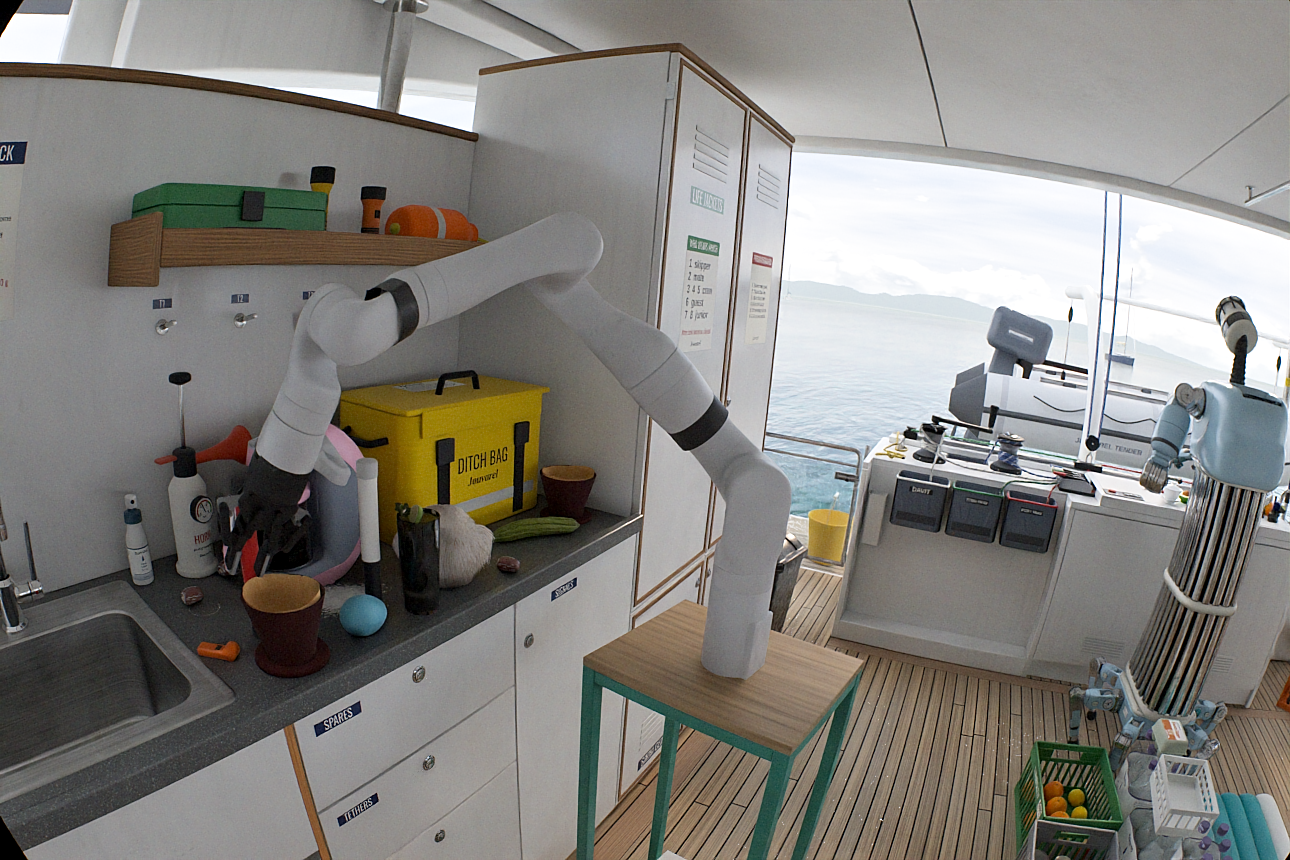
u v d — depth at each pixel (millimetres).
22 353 661
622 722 1589
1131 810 1367
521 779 1194
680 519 1691
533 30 1625
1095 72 1252
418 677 890
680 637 1095
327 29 1218
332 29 1230
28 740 567
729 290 1732
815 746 2073
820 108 2220
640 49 1298
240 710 642
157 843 481
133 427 882
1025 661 2467
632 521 1421
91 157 700
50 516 736
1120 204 2512
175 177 862
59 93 603
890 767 1946
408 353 1479
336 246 973
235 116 936
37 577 653
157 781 486
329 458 723
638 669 986
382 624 883
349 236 993
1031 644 2455
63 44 758
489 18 1467
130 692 765
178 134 841
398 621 928
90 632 710
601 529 1397
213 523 1061
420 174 1393
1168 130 1432
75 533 784
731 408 1890
